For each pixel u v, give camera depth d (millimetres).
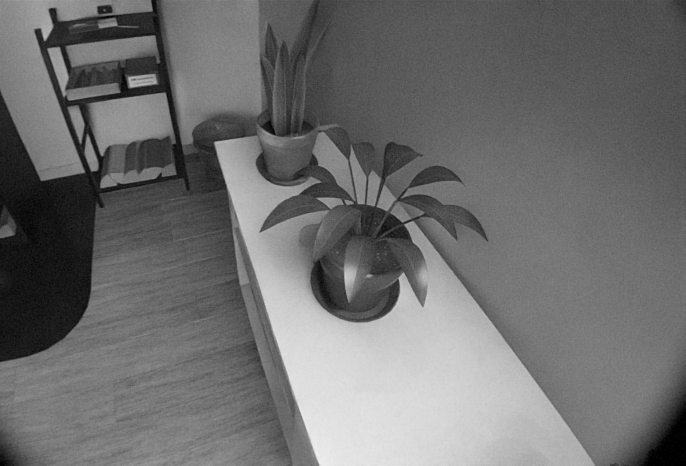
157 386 1148
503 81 532
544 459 456
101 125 1809
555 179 482
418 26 688
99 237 1592
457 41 603
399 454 461
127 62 1537
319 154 962
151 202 1786
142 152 1828
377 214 627
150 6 1567
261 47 1843
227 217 1750
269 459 1020
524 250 555
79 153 1518
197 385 1165
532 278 549
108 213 1706
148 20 1454
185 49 1747
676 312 351
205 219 1730
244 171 885
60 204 1715
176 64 1775
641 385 396
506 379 547
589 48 401
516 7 482
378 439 475
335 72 1077
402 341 588
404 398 519
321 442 467
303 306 623
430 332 603
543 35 454
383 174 508
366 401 513
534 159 509
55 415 1029
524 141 519
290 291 644
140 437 1024
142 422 1058
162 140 1925
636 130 369
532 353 570
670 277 356
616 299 422
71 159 1850
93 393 1102
